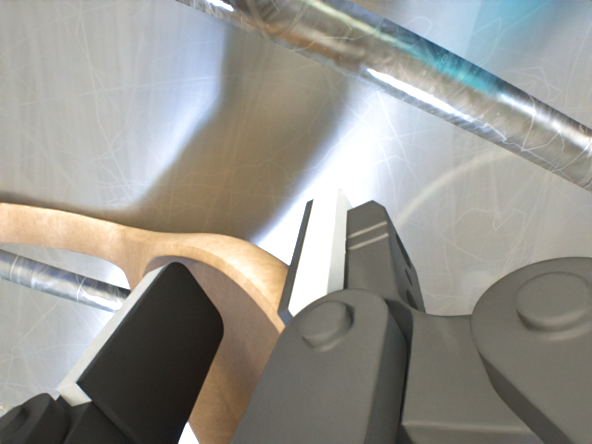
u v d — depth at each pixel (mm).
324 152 107
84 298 137
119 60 94
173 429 72
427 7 86
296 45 90
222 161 109
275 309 68
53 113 102
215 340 93
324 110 100
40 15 88
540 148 102
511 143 102
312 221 68
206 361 88
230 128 103
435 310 142
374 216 67
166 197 116
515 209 116
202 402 119
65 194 116
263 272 73
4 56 93
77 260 131
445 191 113
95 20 89
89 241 121
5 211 114
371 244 59
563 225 119
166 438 70
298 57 93
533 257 127
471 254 126
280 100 99
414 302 56
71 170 111
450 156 107
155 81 97
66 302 143
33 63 94
